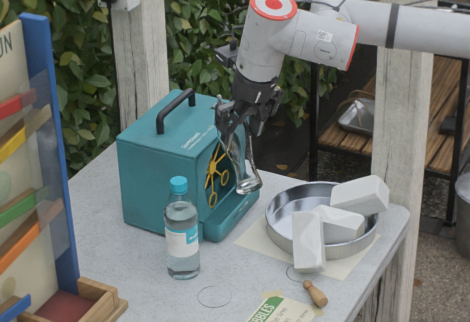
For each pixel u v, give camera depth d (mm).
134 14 2236
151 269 1949
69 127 2479
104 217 2109
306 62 4046
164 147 1930
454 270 3125
